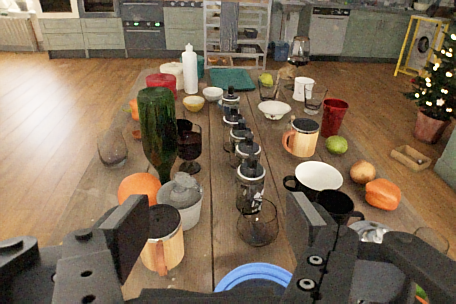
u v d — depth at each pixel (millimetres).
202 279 552
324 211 119
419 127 2618
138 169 832
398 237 83
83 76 3657
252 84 1435
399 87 3914
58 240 603
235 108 864
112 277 59
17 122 2577
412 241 83
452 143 2080
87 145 2319
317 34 4506
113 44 4238
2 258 73
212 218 688
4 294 75
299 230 109
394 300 82
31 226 1581
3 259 73
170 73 1313
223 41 2712
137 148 923
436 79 2437
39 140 2341
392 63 4966
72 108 2870
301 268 63
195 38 4334
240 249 616
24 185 1866
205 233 647
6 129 2462
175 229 512
